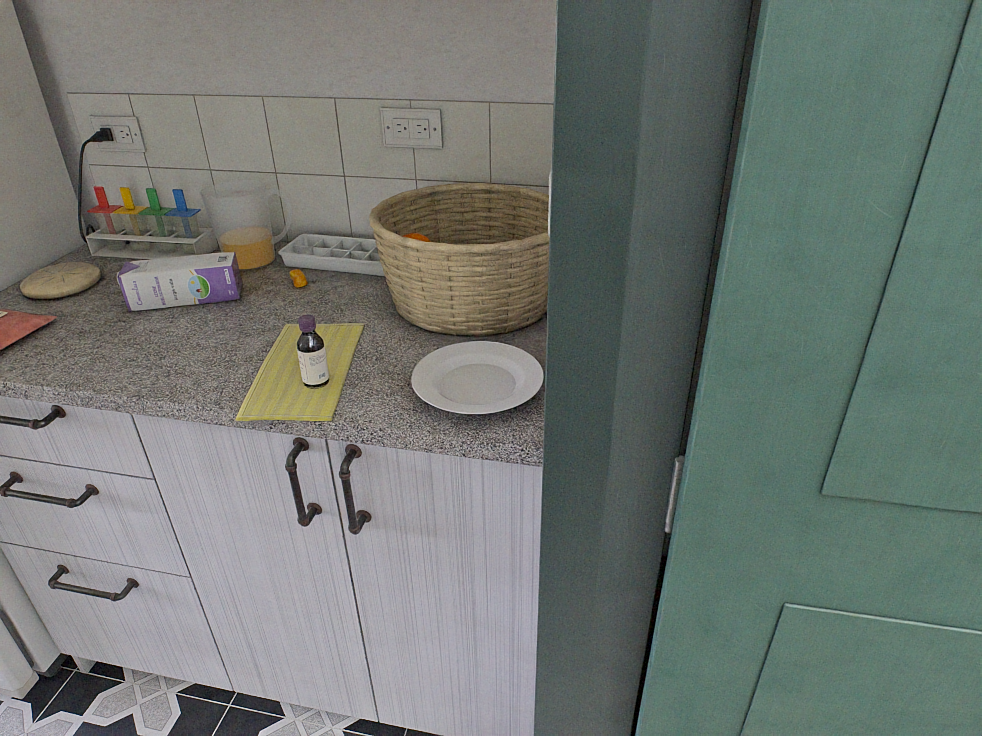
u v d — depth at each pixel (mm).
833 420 541
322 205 1427
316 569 1179
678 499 650
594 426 644
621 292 567
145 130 1421
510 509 1007
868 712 707
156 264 1222
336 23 1232
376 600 1189
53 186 1428
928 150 424
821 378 524
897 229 455
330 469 1043
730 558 639
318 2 1219
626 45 470
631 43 468
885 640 648
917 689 674
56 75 1400
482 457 912
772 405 545
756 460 576
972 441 520
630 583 744
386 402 977
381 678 1316
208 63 1320
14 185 1336
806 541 610
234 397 993
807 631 663
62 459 1170
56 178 1433
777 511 599
